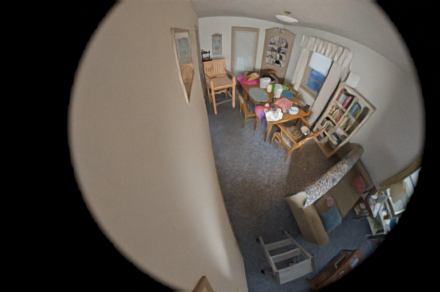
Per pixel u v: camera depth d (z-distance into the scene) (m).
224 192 1.583
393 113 0.722
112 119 0.094
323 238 0.655
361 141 1.443
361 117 1.402
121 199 0.071
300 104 2.137
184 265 0.095
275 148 2.242
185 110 0.637
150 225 0.102
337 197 1.131
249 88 2.387
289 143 1.798
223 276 0.180
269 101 2.091
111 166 0.076
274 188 1.675
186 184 0.379
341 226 1.011
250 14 1.744
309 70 2.521
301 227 1.045
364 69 1.092
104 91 0.072
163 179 0.227
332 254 0.646
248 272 0.653
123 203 0.071
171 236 0.137
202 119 1.486
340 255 0.560
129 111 0.144
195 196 0.429
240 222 1.265
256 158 2.063
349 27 0.629
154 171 0.198
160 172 0.224
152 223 0.110
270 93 2.310
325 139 2.162
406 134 0.478
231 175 1.799
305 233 0.943
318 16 0.817
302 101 3.023
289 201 1.298
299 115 1.882
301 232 1.037
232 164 1.944
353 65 1.287
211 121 2.637
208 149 1.486
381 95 0.904
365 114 1.305
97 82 0.053
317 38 1.663
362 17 0.267
